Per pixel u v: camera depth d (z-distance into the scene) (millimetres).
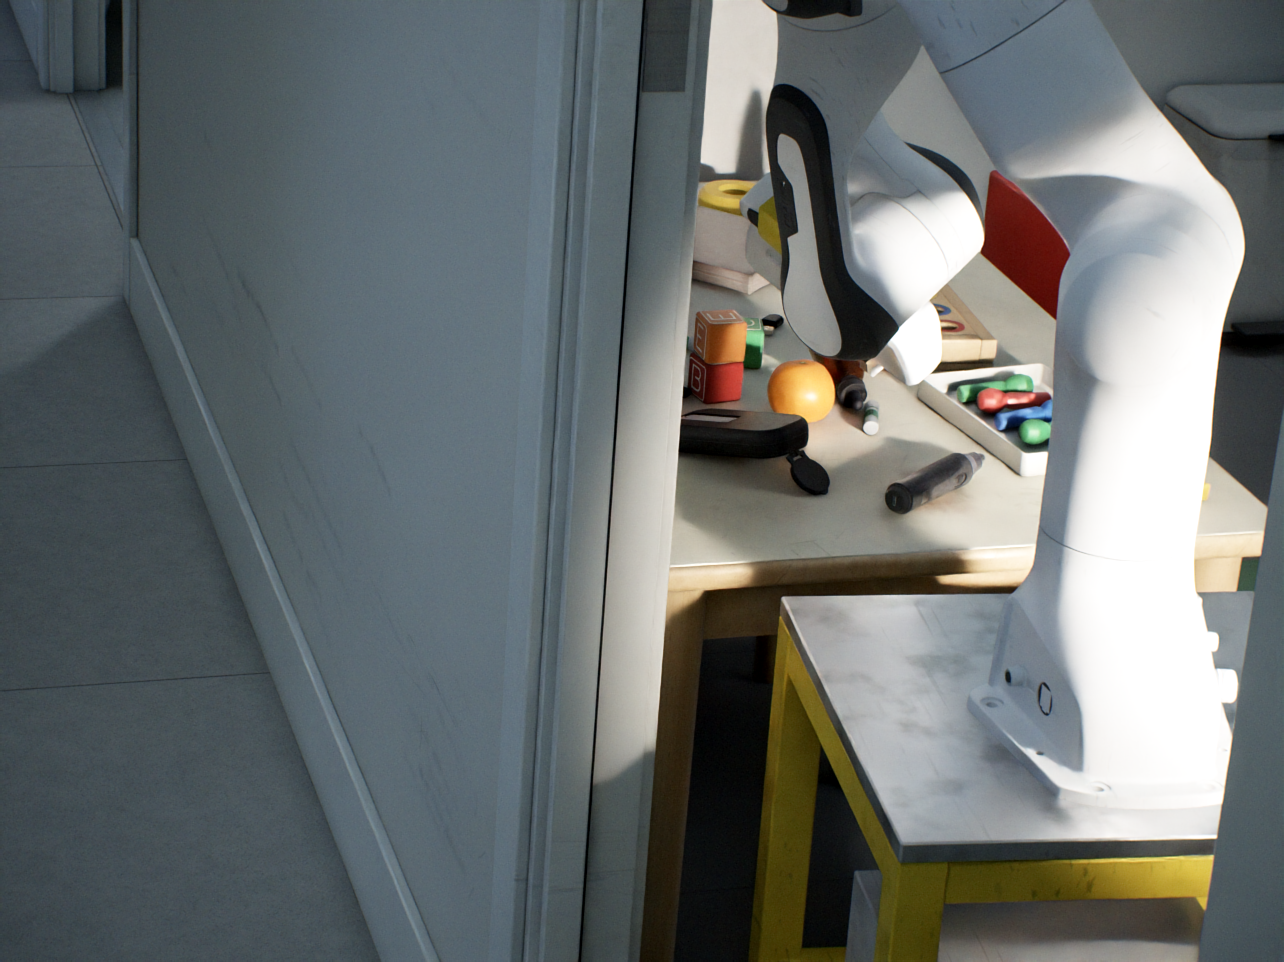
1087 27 2104
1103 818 2146
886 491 2586
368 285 2861
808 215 2405
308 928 2948
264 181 3367
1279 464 1175
